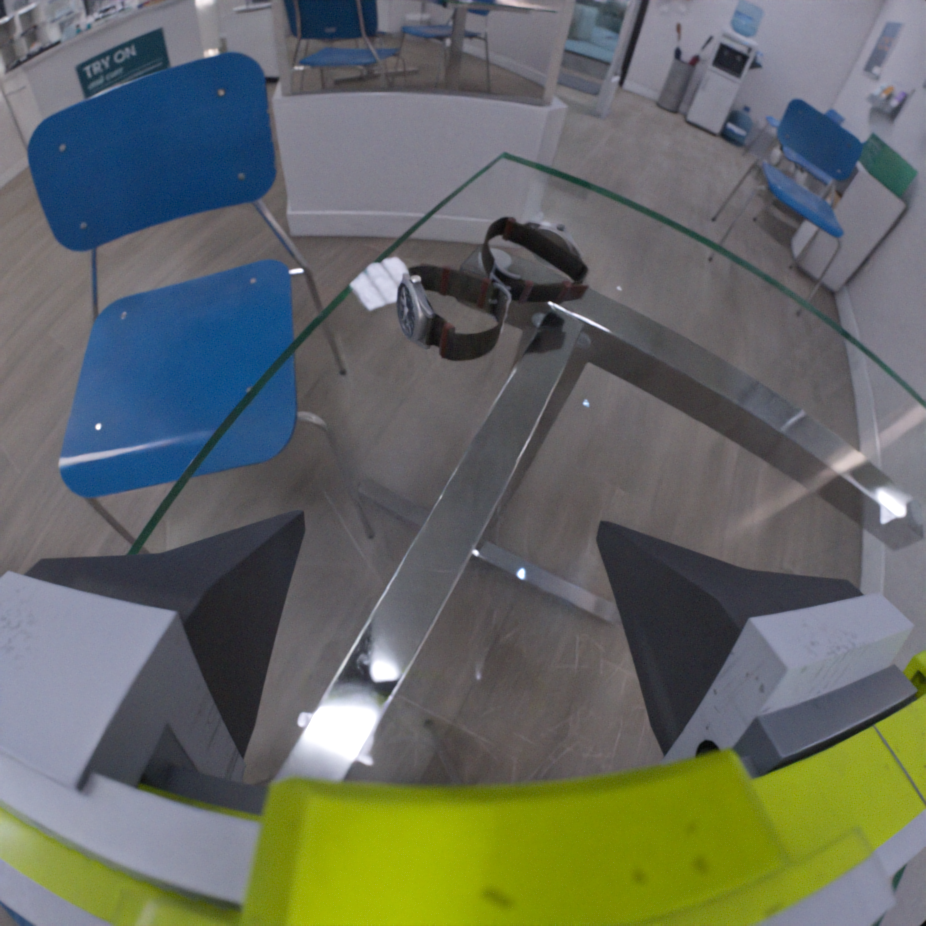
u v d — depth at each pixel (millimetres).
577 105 2392
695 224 1741
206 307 639
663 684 72
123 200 490
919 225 1010
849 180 1351
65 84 1088
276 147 1741
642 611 86
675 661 70
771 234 1879
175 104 414
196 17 1450
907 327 1082
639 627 86
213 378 578
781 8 1511
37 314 1170
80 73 1118
